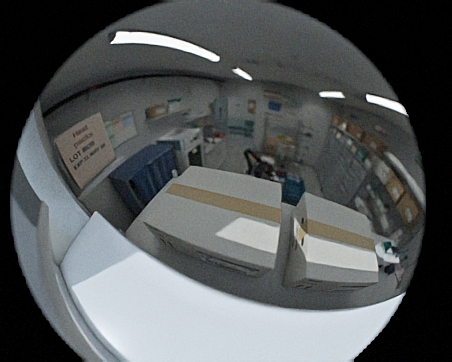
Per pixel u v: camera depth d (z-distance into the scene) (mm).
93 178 319
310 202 330
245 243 260
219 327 99
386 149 644
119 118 1149
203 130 3287
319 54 293
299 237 305
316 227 270
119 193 1505
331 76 605
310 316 89
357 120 1429
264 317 103
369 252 177
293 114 3039
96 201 1226
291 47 391
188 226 293
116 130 1196
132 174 1213
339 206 312
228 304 119
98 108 785
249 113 5158
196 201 346
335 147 2521
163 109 1575
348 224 260
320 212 302
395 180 449
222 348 78
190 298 125
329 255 213
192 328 97
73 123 564
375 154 883
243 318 105
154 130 1856
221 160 3734
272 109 3241
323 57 304
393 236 428
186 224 296
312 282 201
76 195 261
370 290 153
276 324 93
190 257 365
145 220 304
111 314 87
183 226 293
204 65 1383
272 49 553
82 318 56
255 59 962
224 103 3424
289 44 351
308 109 2661
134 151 1644
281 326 90
